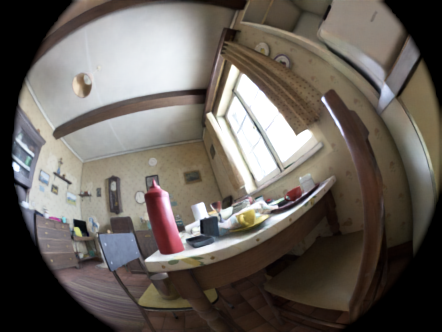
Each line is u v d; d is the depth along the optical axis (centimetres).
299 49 49.9
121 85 113.1
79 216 86.8
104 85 93.4
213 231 34.0
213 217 33.4
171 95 161.0
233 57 96.4
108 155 203.1
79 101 74.7
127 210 165.7
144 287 45.2
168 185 224.6
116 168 199.6
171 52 113.0
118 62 82.5
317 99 47.6
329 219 38.8
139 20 50.5
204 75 165.8
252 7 42.7
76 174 121.2
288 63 61.5
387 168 18.5
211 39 115.7
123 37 57.8
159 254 20.8
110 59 70.5
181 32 92.6
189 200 221.2
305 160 68.5
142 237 126.6
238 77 145.5
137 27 57.7
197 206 104.4
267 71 73.6
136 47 81.3
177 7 57.4
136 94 140.5
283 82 67.3
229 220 36.6
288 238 31.0
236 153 170.5
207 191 241.3
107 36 40.6
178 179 237.7
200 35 105.6
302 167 72.0
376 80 9.6
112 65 79.6
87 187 139.8
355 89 29.6
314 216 37.5
